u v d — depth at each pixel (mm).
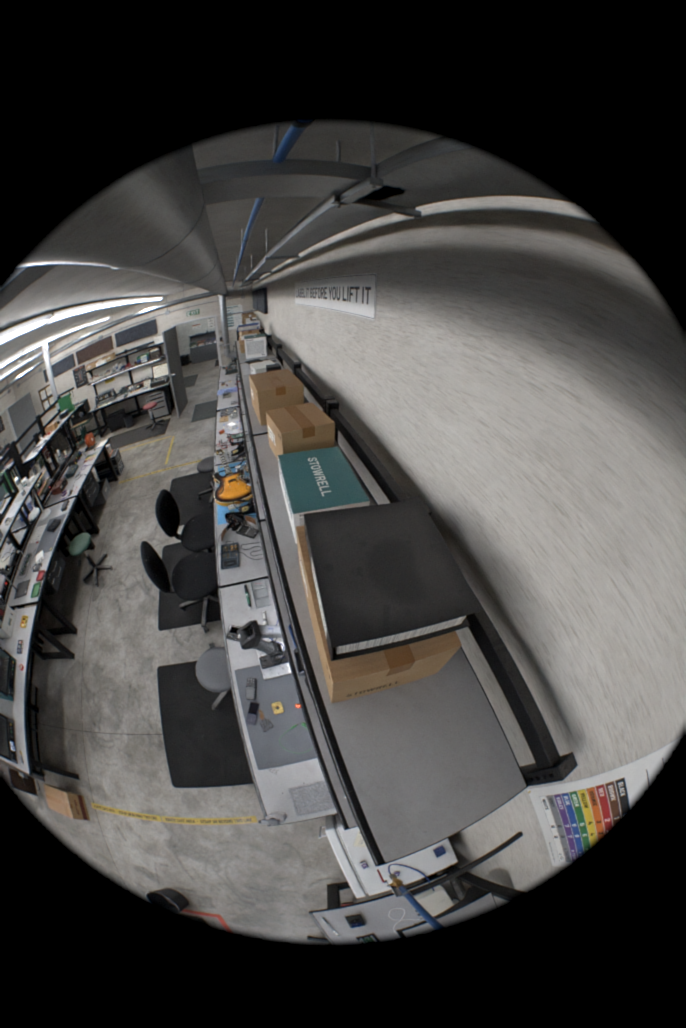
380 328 915
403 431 981
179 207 115
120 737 1671
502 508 613
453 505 805
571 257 188
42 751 1199
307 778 1137
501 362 487
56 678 1874
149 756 1619
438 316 615
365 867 708
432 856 720
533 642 552
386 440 1123
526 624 575
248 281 3266
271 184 237
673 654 172
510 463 557
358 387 1250
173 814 1280
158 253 192
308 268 1429
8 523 1647
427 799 389
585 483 376
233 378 5247
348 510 643
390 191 268
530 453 493
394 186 240
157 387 5357
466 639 837
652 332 126
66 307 1159
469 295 481
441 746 471
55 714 1586
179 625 2543
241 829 1303
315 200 628
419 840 319
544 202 129
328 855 1179
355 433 1126
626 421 255
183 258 286
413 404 875
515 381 471
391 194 283
